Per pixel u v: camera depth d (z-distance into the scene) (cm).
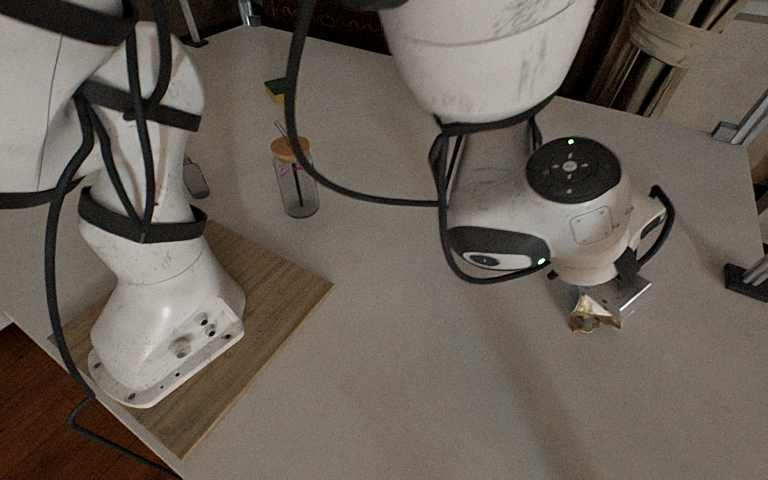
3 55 20.2
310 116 102.2
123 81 30.8
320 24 163.7
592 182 28.4
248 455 44.1
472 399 49.1
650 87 142.5
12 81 21.8
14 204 29.3
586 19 16.8
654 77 139.1
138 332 44.5
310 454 44.3
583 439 45.8
